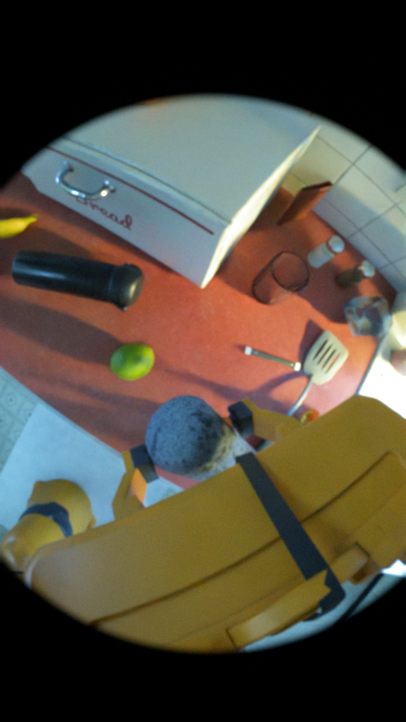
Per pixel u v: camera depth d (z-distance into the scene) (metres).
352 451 0.098
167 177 0.207
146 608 0.061
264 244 0.434
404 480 0.082
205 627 0.055
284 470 0.098
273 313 0.438
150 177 0.204
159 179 0.208
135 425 0.399
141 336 0.399
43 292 0.368
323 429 0.112
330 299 0.459
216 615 0.058
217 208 0.216
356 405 0.120
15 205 0.348
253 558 0.073
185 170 0.210
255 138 0.223
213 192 0.215
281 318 0.440
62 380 0.377
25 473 0.494
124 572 0.070
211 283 0.418
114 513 0.099
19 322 0.361
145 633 0.054
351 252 0.470
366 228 0.407
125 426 0.396
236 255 0.425
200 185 0.213
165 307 0.405
